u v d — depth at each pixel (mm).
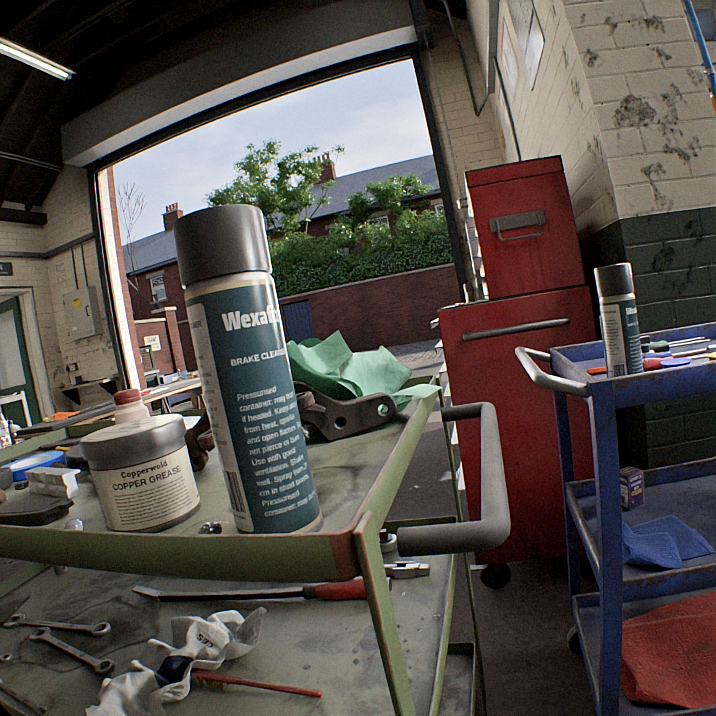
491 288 1306
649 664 811
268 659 523
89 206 4218
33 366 4283
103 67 3677
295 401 326
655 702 710
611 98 1007
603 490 634
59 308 4469
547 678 1018
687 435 1075
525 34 1485
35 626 617
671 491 959
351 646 532
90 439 358
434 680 414
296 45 3127
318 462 497
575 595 1097
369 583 251
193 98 3365
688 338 955
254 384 296
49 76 3299
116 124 3557
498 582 1461
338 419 701
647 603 1029
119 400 575
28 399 4350
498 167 1255
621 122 1011
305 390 564
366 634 551
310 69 3344
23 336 4253
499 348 1314
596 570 725
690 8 945
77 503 468
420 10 2924
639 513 907
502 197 1264
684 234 1015
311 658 518
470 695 711
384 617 260
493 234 1284
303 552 255
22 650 550
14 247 4013
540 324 1213
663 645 864
